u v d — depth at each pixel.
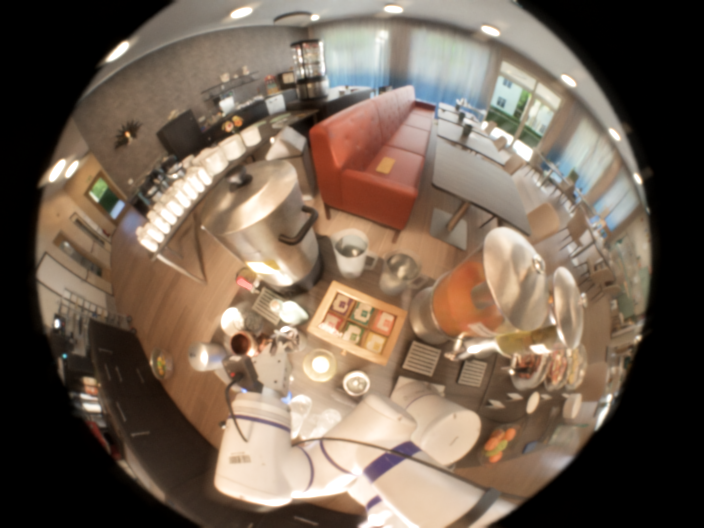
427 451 0.162
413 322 0.552
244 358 0.181
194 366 0.384
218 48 1.014
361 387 0.439
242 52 1.518
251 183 0.302
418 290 0.632
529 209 1.865
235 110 2.326
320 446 0.145
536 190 2.204
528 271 0.184
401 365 0.493
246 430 0.115
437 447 0.163
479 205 0.858
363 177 1.148
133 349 0.799
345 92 2.143
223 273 1.531
